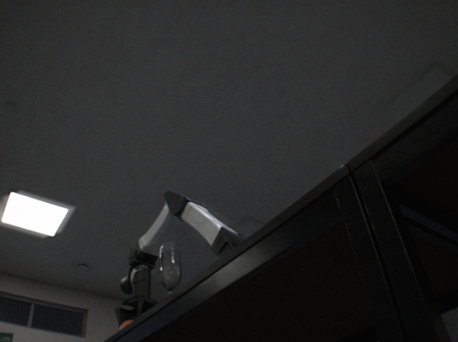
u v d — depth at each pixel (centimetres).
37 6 205.4
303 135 313.6
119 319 107.6
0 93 249.5
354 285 78.5
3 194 335.4
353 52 253.7
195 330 91.7
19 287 456.2
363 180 46.1
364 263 42.1
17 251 416.9
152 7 216.5
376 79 273.5
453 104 38.8
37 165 310.5
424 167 48.9
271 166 340.5
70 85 252.8
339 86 276.4
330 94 281.8
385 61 261.2
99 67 244.7
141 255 119.0
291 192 373.7
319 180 362.9
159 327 77.0
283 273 69.8
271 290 75.6
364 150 47.4
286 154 330.0
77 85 253.6
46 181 327.5
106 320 505.4
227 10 223.0
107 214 374.5
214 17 225.9
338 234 60.4
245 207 386.2
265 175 349.6
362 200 46.3
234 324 90.4
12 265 442.2
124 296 534.9
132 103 271.5
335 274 72.8
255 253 59.3
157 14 220.4
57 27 218.0
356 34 242.6
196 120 290.5
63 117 274.0
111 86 257.8
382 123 310.2
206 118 289.9
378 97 287.5
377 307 38.8
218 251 86.7
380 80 274.5
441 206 57.2
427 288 36.6
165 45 237.8
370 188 44.9
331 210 49.2
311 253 64.6
